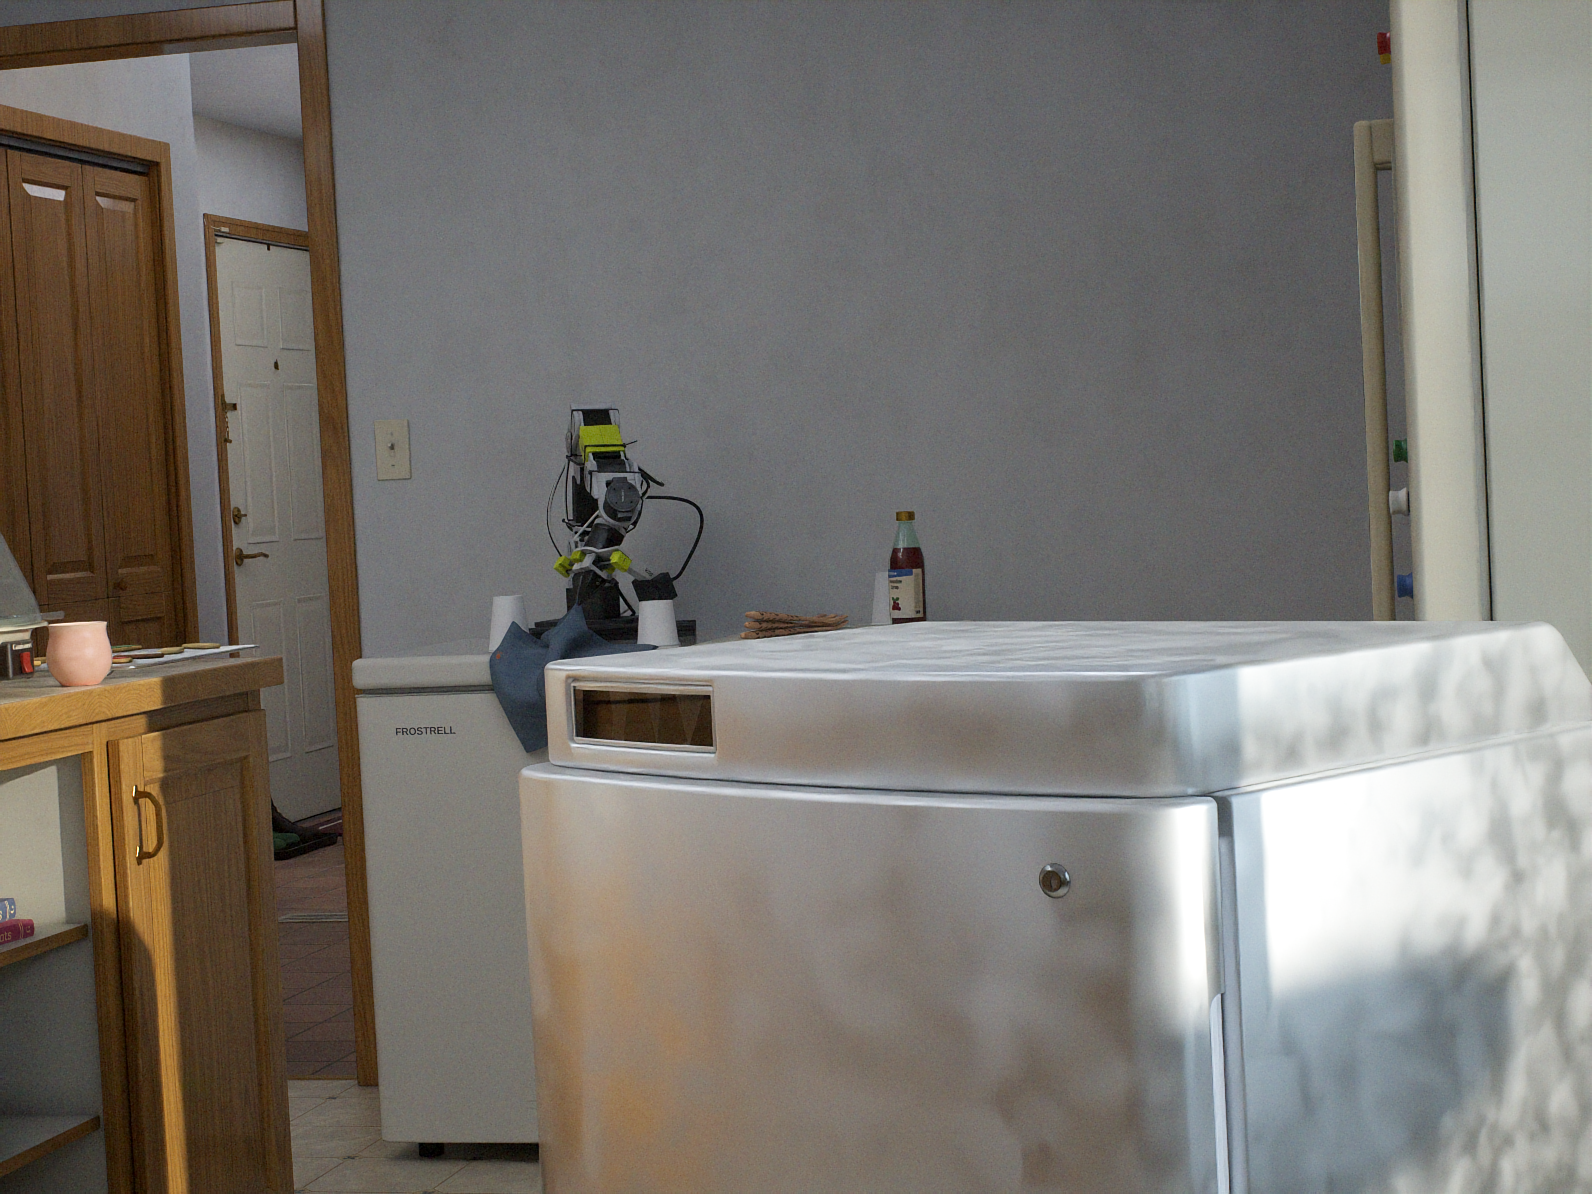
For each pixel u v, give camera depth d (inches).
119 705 137.49
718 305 205.41
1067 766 82.10
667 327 206.41
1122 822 79.86
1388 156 126.96
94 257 275.12
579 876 95.72
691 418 206.35
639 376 207.11
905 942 84.59
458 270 209.96
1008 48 199.42
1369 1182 85.82
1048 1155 81.93
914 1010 84.54
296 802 393.87
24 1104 139.41
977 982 83.02
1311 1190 83.66
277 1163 153.44
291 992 257.93
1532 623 94.09
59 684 140.01
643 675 94.04
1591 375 107.52
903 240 201.94
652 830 92.21
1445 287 108.61
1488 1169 90.63
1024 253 199.95
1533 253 107.78
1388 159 127.00
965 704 84.10
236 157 382.66
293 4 211.42
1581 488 107.83
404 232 210.80
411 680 186.92
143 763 140.13
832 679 87.43
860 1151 86.31
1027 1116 82.27
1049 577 200.78
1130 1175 80.43
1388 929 86.62
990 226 200.41
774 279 204.32
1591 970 95.32
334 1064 223.79
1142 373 198.44
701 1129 91.33
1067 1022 81.27
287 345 396.75
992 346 200.84
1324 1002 84.18
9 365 258.46
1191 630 99.16
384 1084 189.15
